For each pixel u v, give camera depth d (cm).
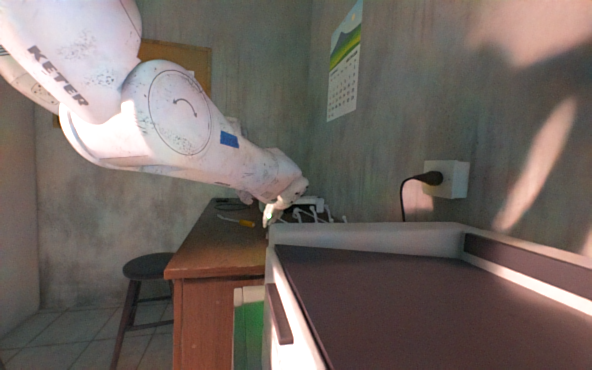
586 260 27.6
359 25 101.8
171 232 163.6
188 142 20.6
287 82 172.8
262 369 31.9
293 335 16.8
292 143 177.3
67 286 152.3
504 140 45.9
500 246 32.9
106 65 15.5
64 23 13.7
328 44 138.2
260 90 169.0
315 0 164.9
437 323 19.0
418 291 24.5
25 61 14.8
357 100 102.7
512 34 45.1
